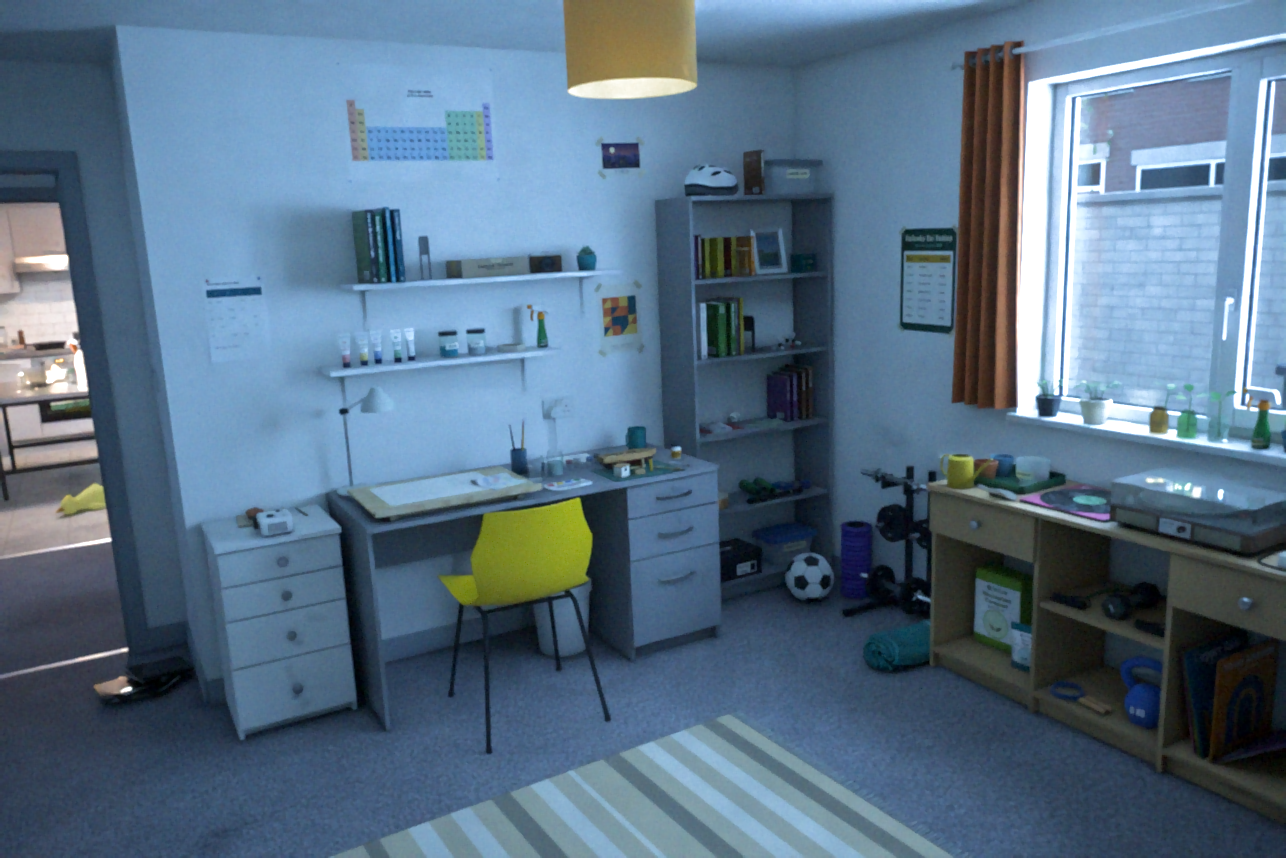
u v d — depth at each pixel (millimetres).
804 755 3076
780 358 4653
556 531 3170
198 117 3296
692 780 2951
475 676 3746
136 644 4100
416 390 3818
